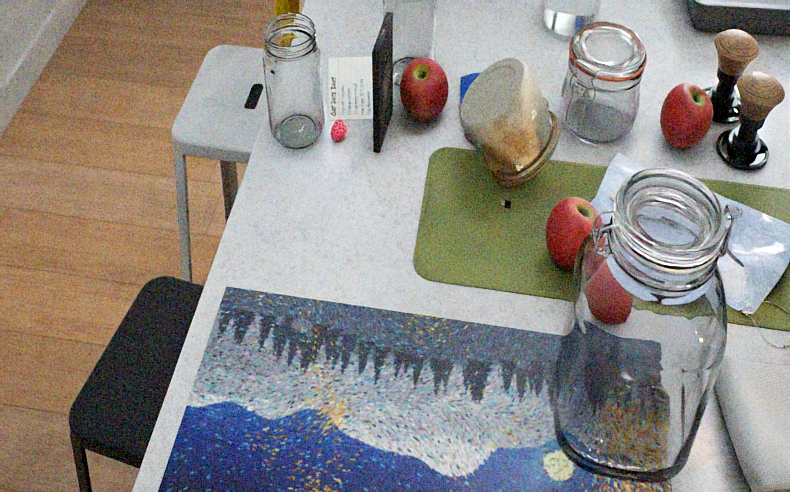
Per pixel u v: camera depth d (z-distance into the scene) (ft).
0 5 8.507
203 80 5.569
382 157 3.772
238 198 3.609
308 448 2.860
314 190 3.641
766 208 3.574
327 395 2.991
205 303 3.254
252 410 2.952
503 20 4.433
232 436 2.887
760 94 3.533
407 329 3.172
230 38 9.694
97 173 8.295
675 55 4.248
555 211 3.278
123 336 4.274
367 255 3.410
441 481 2.786
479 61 4.212
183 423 2.918
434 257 3.397
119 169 8.331
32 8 9.085
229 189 6.703
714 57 4.239
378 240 3.461
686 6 4.519
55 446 6.427
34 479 6.256
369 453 2.849
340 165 3.739
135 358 4.190
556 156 3.779
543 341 3.139
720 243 2.312
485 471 2.809
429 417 2.936
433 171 3.709
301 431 2.900
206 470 2.808
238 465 2.820
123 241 7.736
